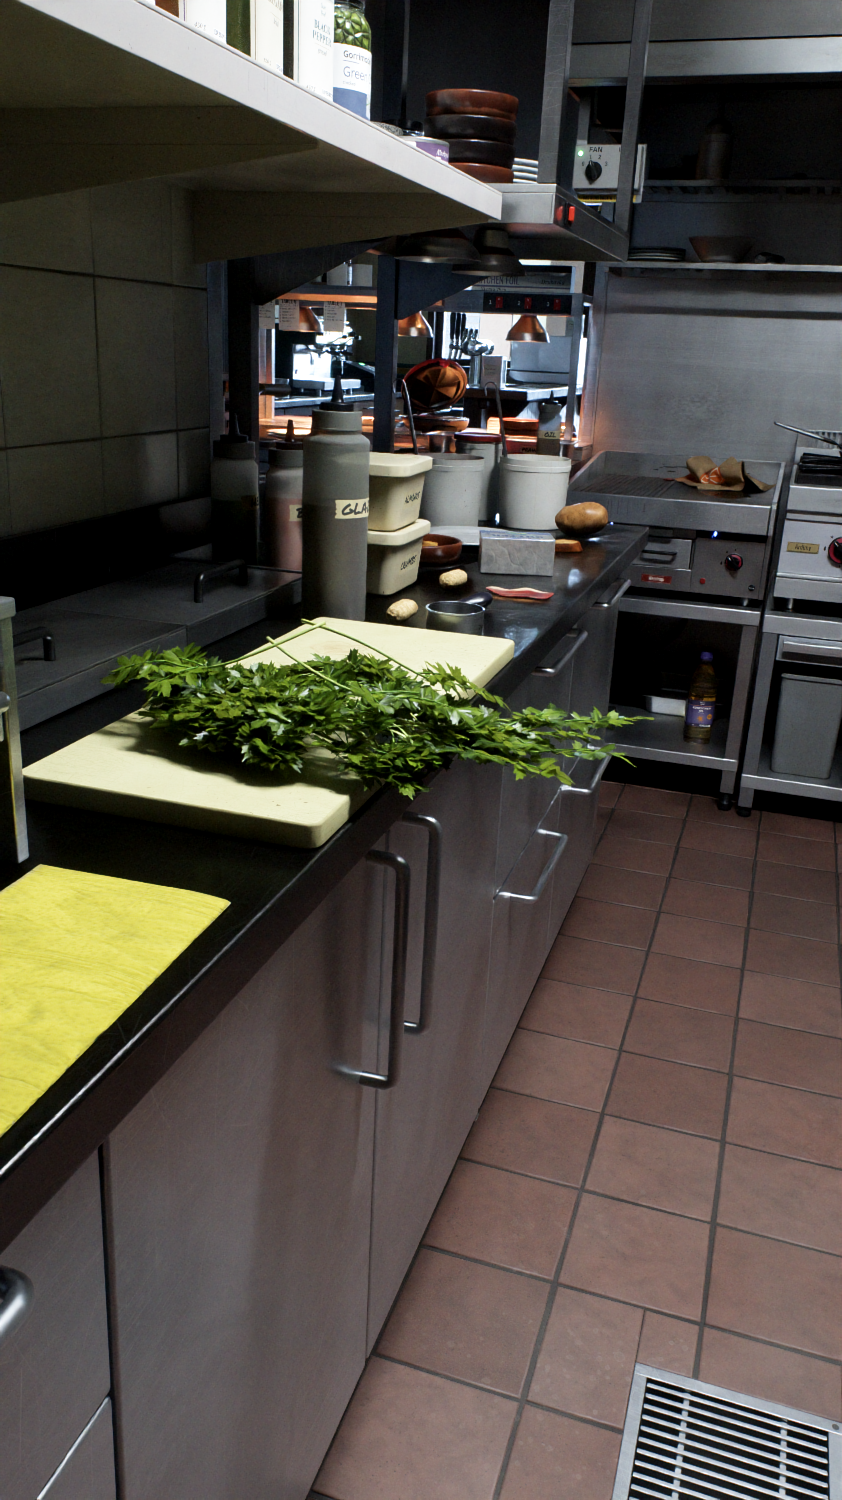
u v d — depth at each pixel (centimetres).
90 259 147.7
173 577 152.2
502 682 128.1
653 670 410.9
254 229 167.4
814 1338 158.5
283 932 75.8
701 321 371.7
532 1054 218.5
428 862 115.2
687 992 242.4
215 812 82.6
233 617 138.7
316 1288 109.6
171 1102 74.0
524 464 225.2
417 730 101.4
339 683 94.0
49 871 75.2
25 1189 50.9
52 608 132.4
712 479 362.1
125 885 73.7
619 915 274.2
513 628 148.6
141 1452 77.4
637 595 334.2
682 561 323.8
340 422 137.1
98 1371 69.9
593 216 186.6
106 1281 70.2
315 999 97.6
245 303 177.7
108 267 151.6
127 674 95.4
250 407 182.6
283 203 165.0
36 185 112.7
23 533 140.8
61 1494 67.7
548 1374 150.8
